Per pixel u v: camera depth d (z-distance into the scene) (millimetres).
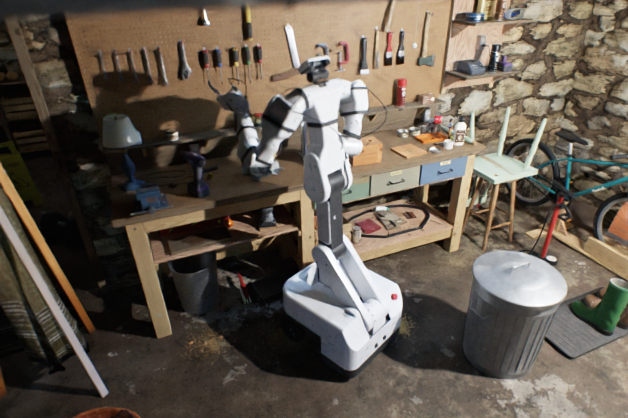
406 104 3221
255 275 3186
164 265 2970
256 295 2992
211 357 2518
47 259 2239
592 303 2810
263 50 2645
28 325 2091
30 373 2426
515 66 3613
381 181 2769
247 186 2474
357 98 2093
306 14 2722
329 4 2679
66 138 2491
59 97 2387
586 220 3826
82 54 2273
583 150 4022
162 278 3164
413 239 3204
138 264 2361
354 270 2423
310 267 2661
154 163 2696
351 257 2397
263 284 3090
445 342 2603
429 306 2880
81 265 3310
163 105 2556
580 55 3871
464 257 3360
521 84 3725
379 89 3106
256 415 2188
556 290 2120
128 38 2325
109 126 2241
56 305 2093
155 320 2577
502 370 2330
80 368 2455
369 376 2392
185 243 2537
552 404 2229
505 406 2221
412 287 3052
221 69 2596
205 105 2656
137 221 2203
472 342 2400
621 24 3495
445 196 4000
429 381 2359
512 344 2214
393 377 2384
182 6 630
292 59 2731
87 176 2618
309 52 2769
